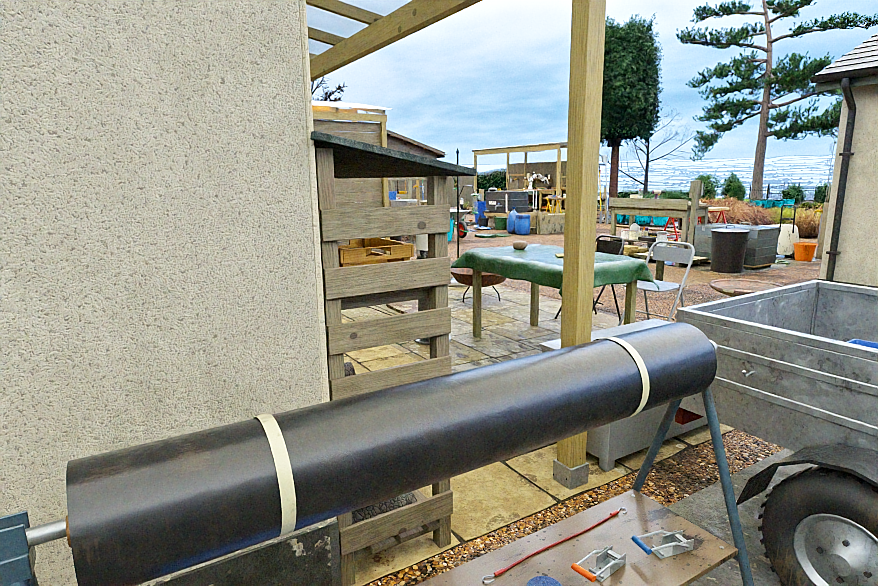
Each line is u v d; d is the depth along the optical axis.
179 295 1.387
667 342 1.466
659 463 2.593
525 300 6.045
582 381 1.275
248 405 1.528
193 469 0.867
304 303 1.562
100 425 1.344
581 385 1.269
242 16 1.355
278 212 1.481
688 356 1.468
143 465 0.851
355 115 7.468
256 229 1.458
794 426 1.789
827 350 1.681
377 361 4.092
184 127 1.330
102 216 1.273
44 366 1.264
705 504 2.266
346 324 1.645
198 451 0.892
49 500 1.315
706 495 2.329
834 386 1.674
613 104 20.756
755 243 7.627
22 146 1.176
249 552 1.591
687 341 1.497
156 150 1.307
